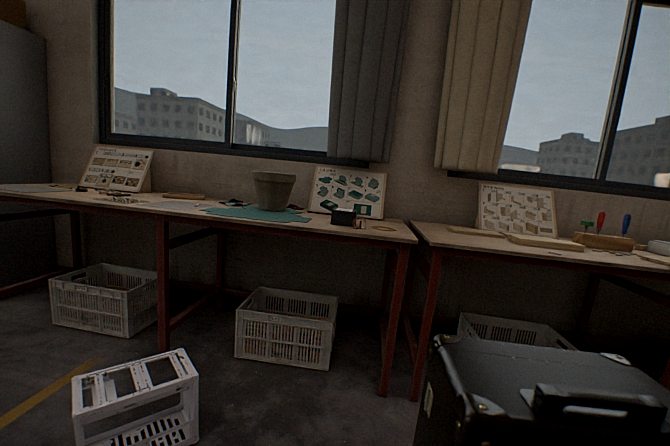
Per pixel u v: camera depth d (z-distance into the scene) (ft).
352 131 5.676
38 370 4.443
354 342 6.273
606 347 6.484
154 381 4.542
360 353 5.894
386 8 5.288
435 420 1.794
